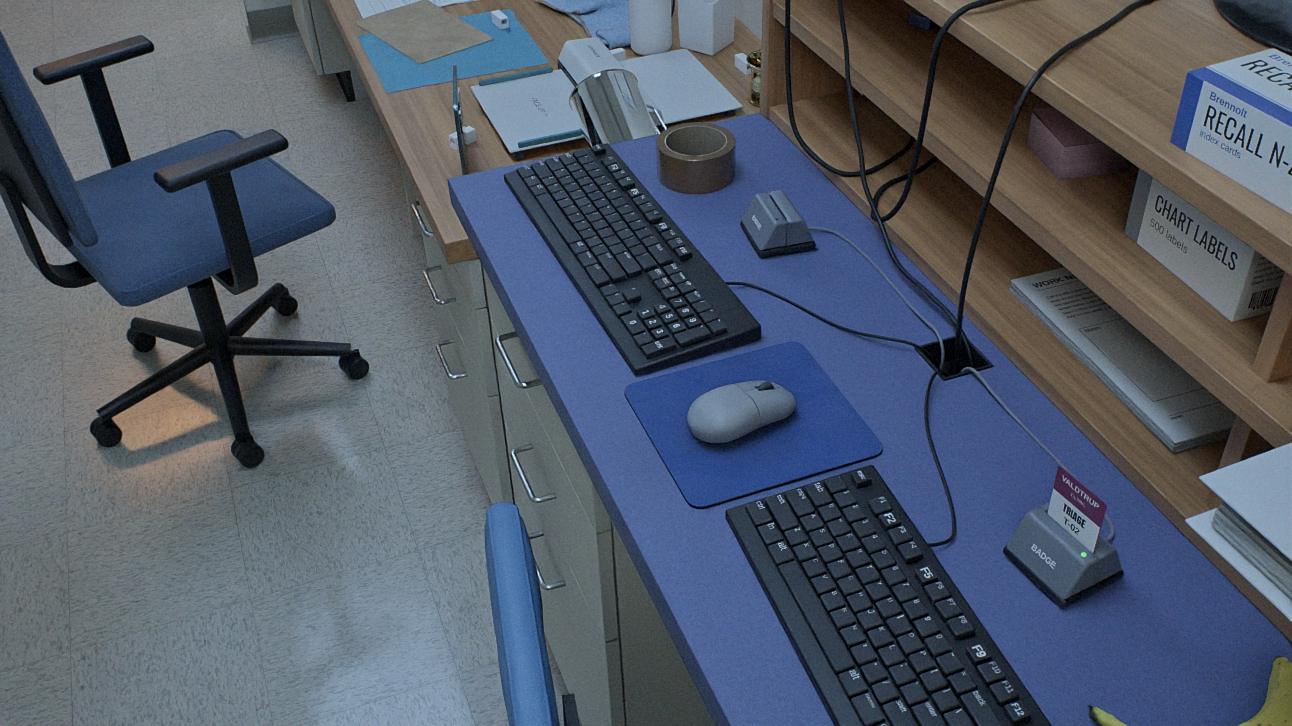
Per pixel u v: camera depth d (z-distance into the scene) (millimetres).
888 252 1462
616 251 1438
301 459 2546
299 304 2969
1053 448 1195
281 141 2204
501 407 2024
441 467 2516
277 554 2343
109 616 2236
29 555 2358
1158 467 1143
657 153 1582
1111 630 1024
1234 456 1055
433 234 1969
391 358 2798
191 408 2681
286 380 2747
